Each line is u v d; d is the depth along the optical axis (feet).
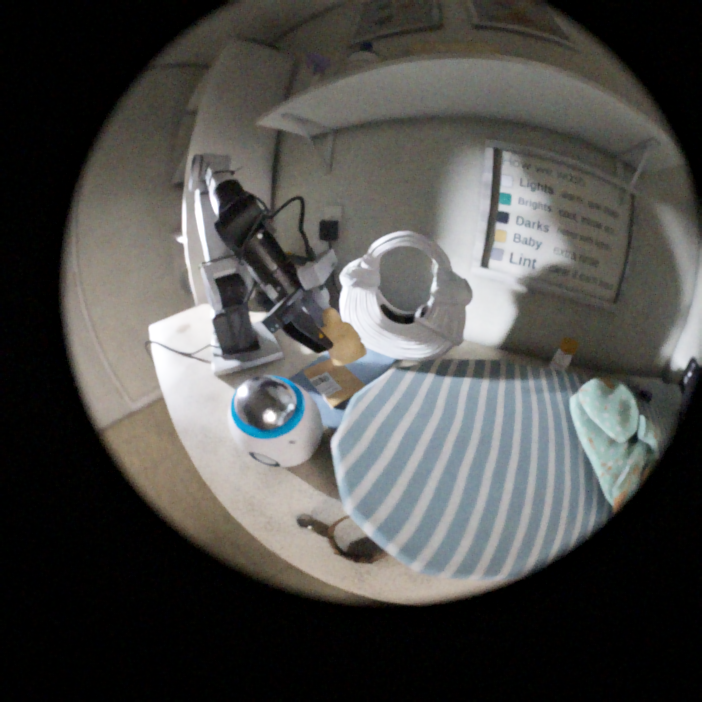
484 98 0.793
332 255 0.944
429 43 0.568
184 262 2.848
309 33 1.228
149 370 2.085
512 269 1.297
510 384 0.657
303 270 0.718
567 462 0.264
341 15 0.932
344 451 0.410
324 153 1.769
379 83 0.817
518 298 1.352
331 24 1.062
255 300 1.911
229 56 0.671
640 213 0.600
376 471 0.361
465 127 1.161
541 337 1.317
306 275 0.725
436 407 0.578
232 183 0.758
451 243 1.493
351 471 0.354
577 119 0.539
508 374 0.714
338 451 0.410
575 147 0.795
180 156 1.991
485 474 0.328
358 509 0.251
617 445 0.165
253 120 1.554
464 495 0.279
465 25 0.634
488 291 1.454
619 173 0.624
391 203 1.620
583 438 0.294
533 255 1.196
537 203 1.083
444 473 0.352
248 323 1.141
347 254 1.967
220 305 0.941
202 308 1.563
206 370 0.899
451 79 0.684
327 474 0.552
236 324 1.051
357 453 0.409
